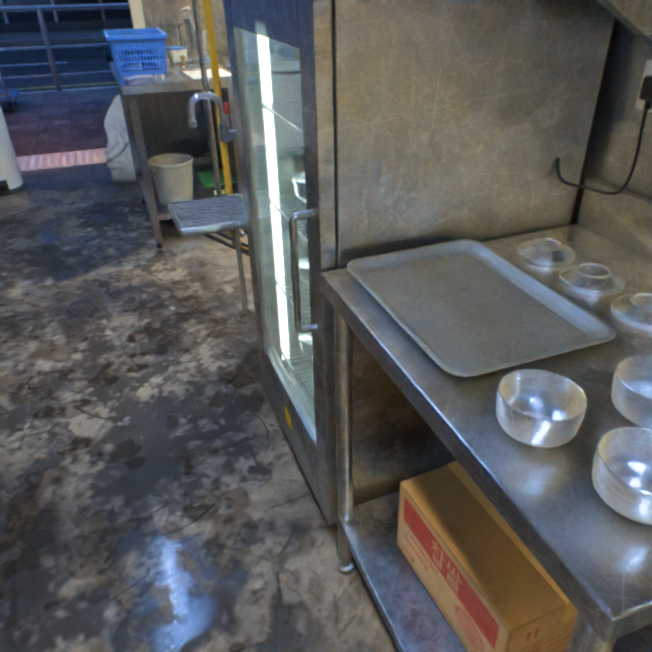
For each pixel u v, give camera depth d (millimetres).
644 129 1115
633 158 1150
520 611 1006
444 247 1158
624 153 1167
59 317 2684
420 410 809
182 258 3204
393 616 1214
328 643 1373
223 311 2700
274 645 1372
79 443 1968
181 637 1394
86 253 3284
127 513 1711
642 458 658
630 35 1104
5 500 1766
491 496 675
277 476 1820
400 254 1130
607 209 1202
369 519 1424
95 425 2043
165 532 1650
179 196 3309
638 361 764
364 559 1329
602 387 798
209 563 1562
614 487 591
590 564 566
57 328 2602
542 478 660
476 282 1059
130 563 1568
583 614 559
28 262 3195
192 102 1791
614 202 1182
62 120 6165
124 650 1372
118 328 2591
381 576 1292
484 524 1160
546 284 1006
